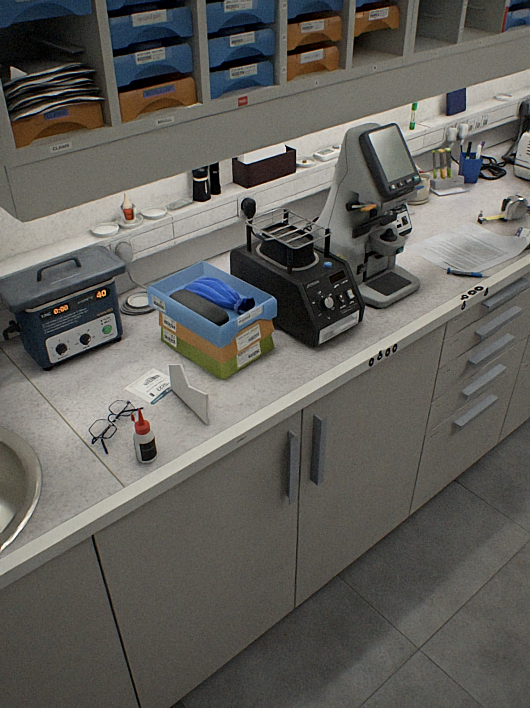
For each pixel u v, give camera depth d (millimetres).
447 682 1786
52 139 1099
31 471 1179
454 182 2160
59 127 1113
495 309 1821
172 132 1237
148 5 1132
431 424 1893
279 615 1813
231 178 1744
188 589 1433
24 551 1045
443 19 1664
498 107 2310
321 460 1506
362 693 1765
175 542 1317
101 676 1366
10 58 1222
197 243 1755
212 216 1673
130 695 1482
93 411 1312
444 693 1762
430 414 1856
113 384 1378
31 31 1224
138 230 1541
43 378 1395
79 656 1281
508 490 2333
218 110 1278
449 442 2053
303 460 1503
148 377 1387
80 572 1165
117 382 1384
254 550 1547
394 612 1958
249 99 1315
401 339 1503
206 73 1221
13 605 1090
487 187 2190
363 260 1607
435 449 2003
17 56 1229
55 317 1355
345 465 1653
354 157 1486
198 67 1212
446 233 1919
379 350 1468
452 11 1636
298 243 1519
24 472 1185
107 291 1408
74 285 1346
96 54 1088
